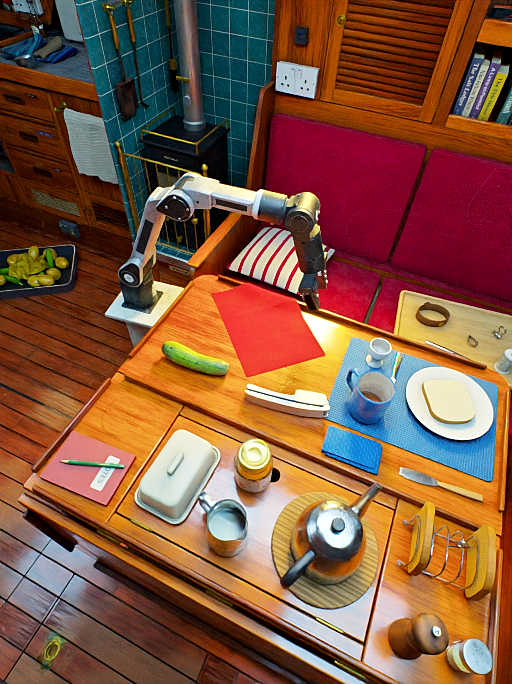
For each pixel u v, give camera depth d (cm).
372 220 158.5
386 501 78.8
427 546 63.6
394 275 167.2
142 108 146.9
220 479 80.4
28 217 244.5
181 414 89.3
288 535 73.3
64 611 127.1
